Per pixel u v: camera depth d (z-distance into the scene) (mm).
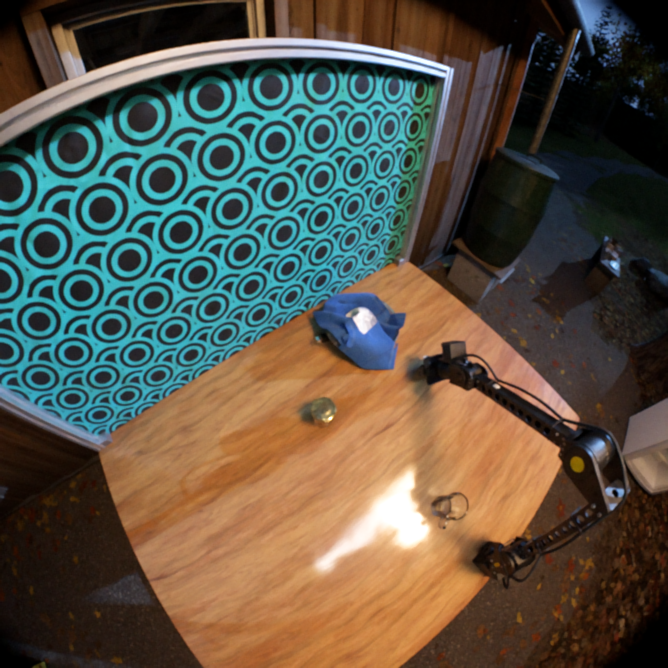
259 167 522
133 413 769
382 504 652
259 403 839
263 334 978
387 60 417
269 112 432
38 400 459
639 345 1739
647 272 2616
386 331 947
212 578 510
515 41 825
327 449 754
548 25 612
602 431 267
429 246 2135
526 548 368
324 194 699
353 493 675
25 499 996
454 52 788
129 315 552
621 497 199
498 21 676
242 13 2199
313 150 568
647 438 1007
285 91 410
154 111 301
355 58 384
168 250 522
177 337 710
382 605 472
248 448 752
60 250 340
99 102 230
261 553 568
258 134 459
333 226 818
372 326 917
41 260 320
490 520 587
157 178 396
